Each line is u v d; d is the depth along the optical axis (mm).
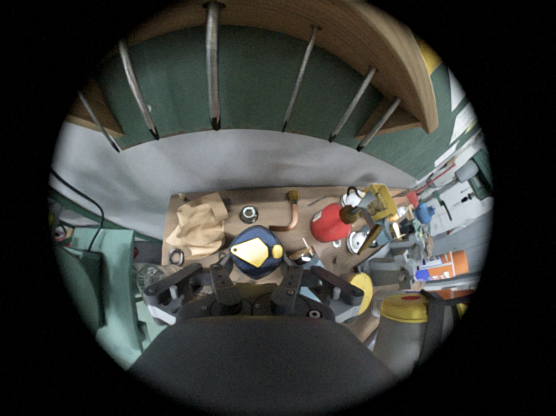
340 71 54
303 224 245
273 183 274
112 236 103
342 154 210
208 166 182
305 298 50
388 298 77
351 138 135
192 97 62
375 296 168
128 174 119
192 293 60
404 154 170
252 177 238
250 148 170
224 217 208
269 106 90
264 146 171
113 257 87
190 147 136
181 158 147
